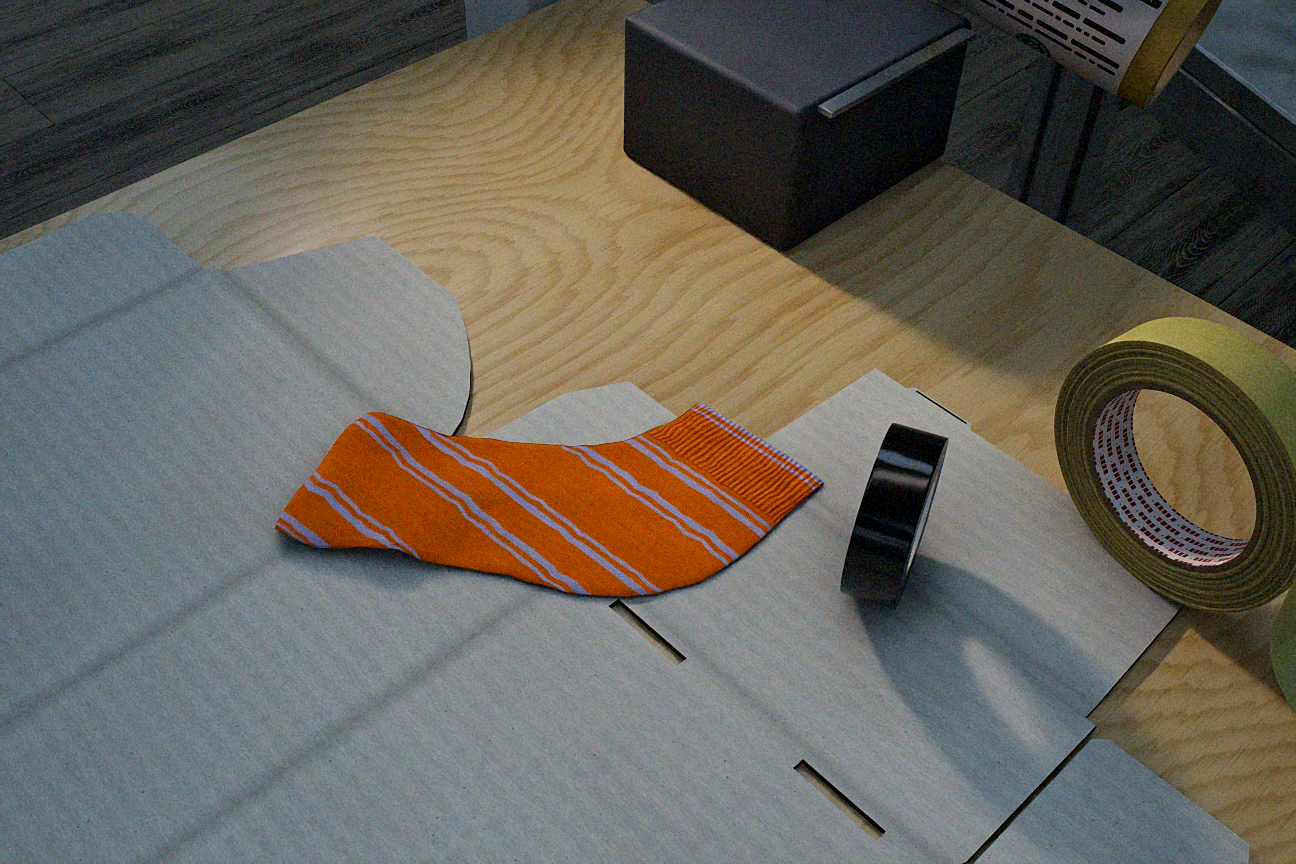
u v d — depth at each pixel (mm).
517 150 671
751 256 616
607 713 441
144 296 583
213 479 510
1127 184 2149
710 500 504
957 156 2194
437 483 503
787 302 594
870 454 526
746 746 434
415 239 620
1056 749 436
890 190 654
